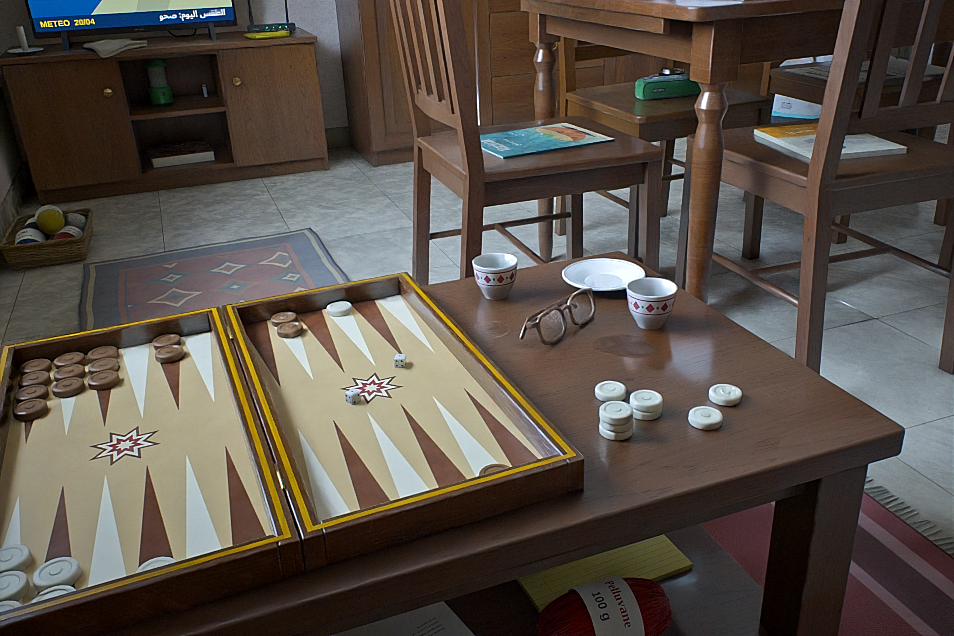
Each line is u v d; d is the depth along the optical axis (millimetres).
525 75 3606
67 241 2559
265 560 642
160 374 959
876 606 1183
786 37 1578
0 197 2914
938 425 1603
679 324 1045
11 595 630
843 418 836
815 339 1624
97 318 2184
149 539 694
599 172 1763
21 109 3027
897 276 2263
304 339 1028
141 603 614
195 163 3390
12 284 2457
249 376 892
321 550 659
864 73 2494
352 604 651
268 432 789
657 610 926
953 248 2243
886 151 1660
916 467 1484
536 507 725
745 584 1035
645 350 984
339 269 2440
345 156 3736
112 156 3191
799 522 873
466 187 1679
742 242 2548
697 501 747
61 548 689
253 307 1070
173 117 3579
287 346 1012
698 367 942
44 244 2540
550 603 933
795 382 904
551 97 2247
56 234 2615
